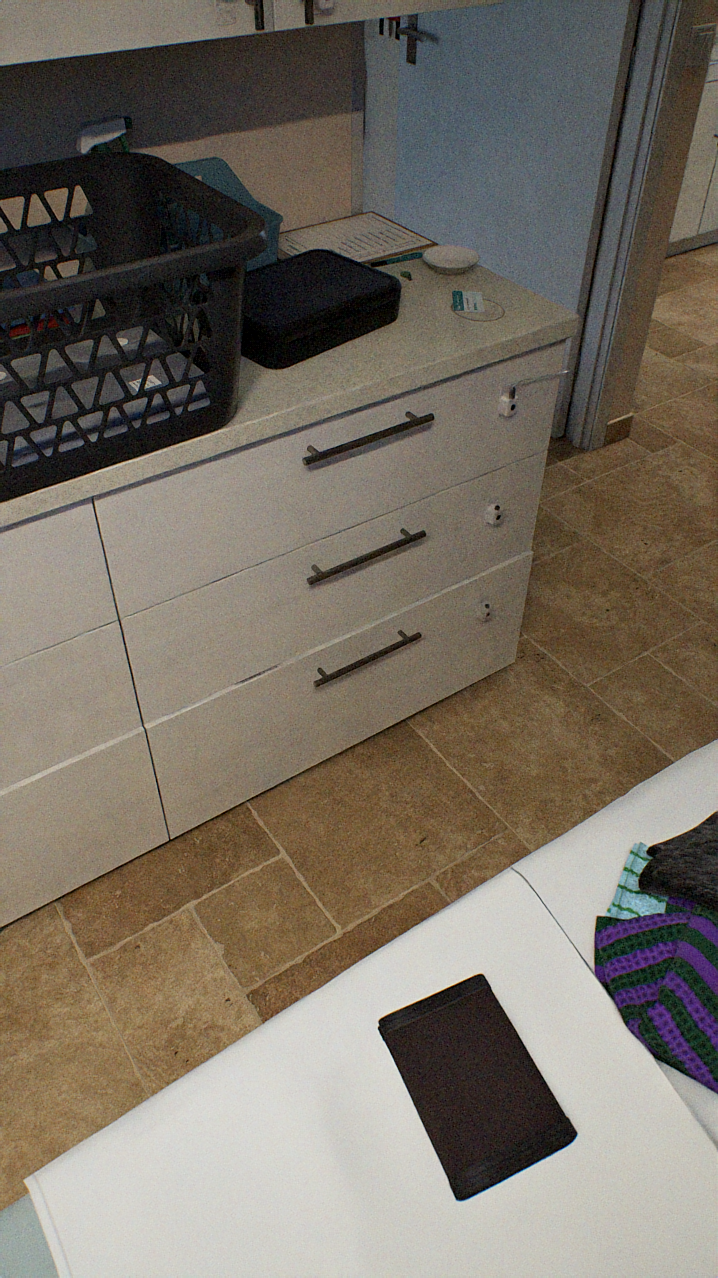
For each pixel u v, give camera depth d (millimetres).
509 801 1949
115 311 1109
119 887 1791
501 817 1919
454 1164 624
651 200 2464
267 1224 611
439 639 1972
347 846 1863
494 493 1806
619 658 2267
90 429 1252
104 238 1433
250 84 1703
